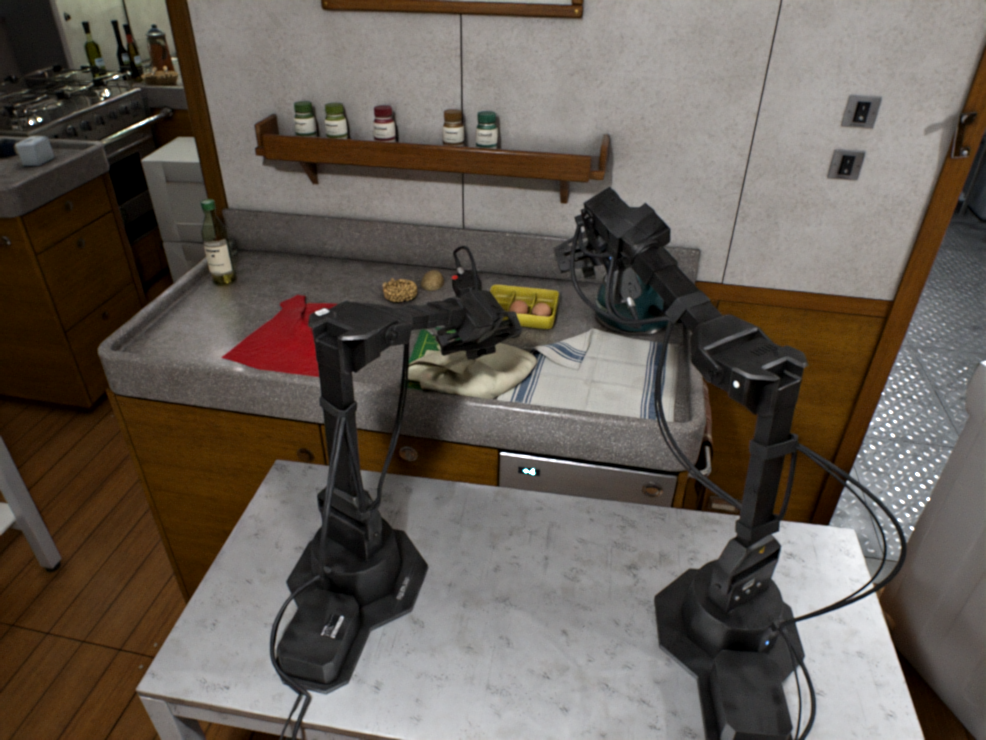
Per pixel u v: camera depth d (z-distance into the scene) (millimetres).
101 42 3543
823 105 1421
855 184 1493
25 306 2465
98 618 1995
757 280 1658
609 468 1301
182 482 1593
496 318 1127
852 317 1661
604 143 1478
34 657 1888
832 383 1769
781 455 839
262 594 1074
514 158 1490
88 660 1884
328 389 902
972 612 1667
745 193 1552
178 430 1498
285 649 936
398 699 935
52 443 2628
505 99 1544
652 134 1522
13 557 2174
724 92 1446
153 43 3631
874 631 1023
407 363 1074
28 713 1756
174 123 3439
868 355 1706
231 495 1583
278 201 1798
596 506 1234
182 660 979
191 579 1806
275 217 1807
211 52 1615
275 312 1604
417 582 1085
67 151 2601
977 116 1364
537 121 1556
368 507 982
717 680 906
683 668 974
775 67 1401
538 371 1413
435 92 1565
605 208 967
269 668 971
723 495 945
